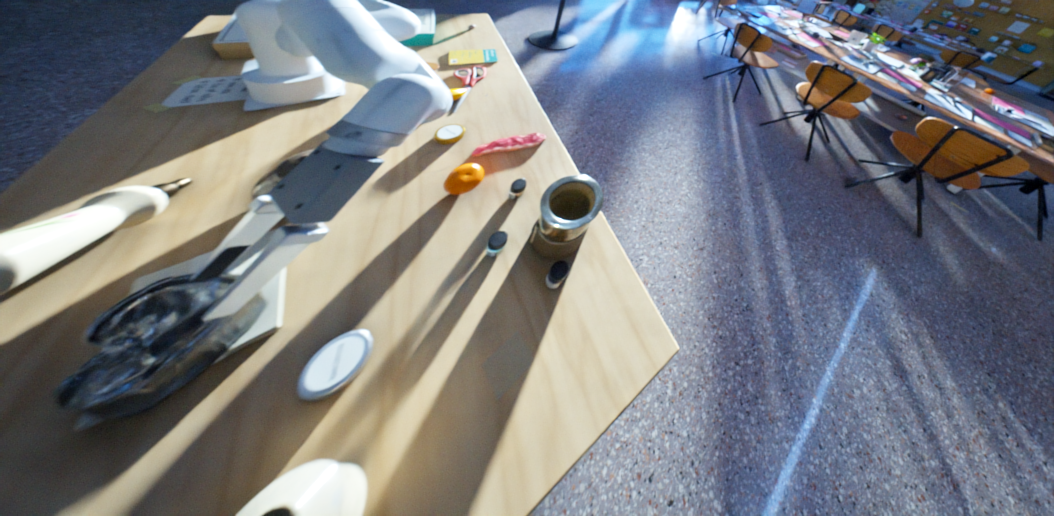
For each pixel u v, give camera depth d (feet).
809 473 2.457
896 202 5.796
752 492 2.304
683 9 15.821
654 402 2.612
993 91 7.421
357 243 1.361
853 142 7.480
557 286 1.372
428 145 1.924
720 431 2.550
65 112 3.638
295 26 1.247
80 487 0.759
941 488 2.556
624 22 11.635
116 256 1.143
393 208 1.532
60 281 1.055
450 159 1.870
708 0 19.689
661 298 3.351
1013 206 6.613
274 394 0.950
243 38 2.197
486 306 1.269
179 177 1.430
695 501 2.206
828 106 6.262
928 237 5.161
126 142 1.514
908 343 3.540
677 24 13.083
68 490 0.752
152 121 1.642
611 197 4.380
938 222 5.565
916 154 5.306
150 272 1.126
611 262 1.546
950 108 5.743
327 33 1.236
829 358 3.215
